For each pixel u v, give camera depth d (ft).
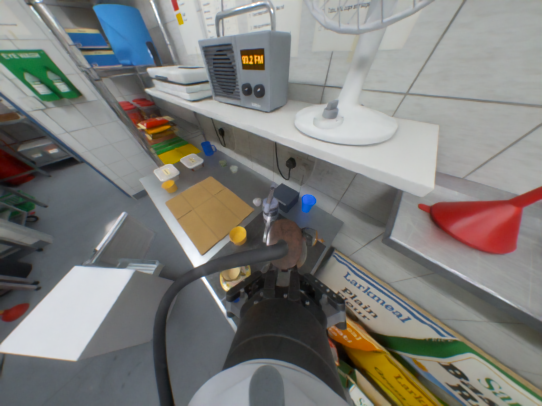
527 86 0.694
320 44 1.133
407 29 0.828
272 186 1.743
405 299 1.657
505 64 0.700
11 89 3.341
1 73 3.161
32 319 2.185
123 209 6.138
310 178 2.077
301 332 0.263
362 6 0.891
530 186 0.850
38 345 1.981
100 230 5.422
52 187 7.393
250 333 0.268
